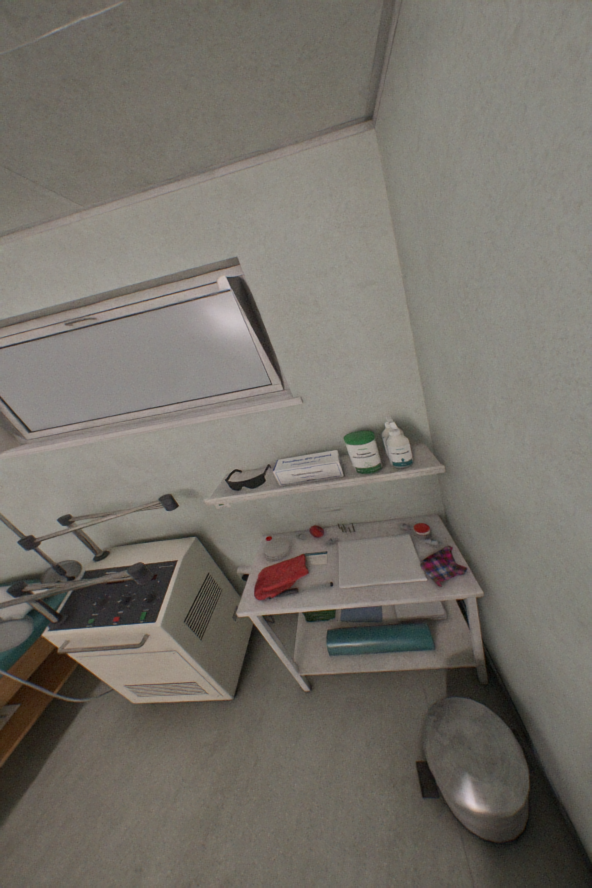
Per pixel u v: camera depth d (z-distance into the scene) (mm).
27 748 1373
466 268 507
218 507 1380
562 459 406
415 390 1071
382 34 522
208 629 1311
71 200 799
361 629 1354
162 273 928
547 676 699
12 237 899
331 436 1178
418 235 673
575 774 710
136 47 458
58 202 795
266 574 1191
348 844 932
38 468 1330
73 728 1413
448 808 958
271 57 522
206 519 1431
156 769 1205
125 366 1189
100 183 756
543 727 847
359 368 1042
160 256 906
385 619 1431
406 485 1276
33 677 1498
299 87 597
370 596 1006
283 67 546
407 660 1242
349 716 1237
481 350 541
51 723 1455
